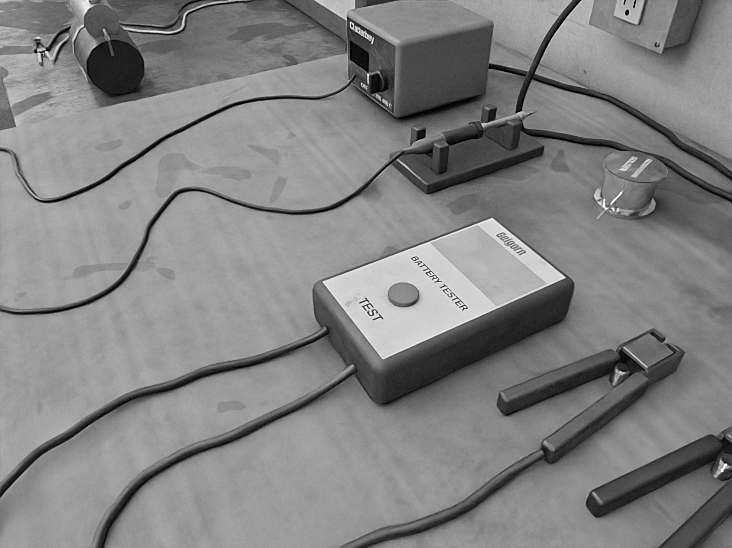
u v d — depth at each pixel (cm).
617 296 48.7
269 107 74.2
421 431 39.2
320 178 62.0
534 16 83.8
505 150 63.7
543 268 45.1
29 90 92.1
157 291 49.4
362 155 65.5
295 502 35.6
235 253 53.0
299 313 47.4
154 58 101.2
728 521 34.6
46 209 58.2
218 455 38.0
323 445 38.5
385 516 35.0
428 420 39.9
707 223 55.9
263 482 36.6
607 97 74.5
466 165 61.5
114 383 42.3
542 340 45.1
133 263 51.6
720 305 47.8
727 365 43.2
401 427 39.5
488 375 42.7
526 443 38.5
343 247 53.6
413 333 40.3
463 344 40.9
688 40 65.7
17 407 40.8
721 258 52.2
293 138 68.3
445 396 41.3
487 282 43.9
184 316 47.2
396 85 67.7
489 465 37.4
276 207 58.2
